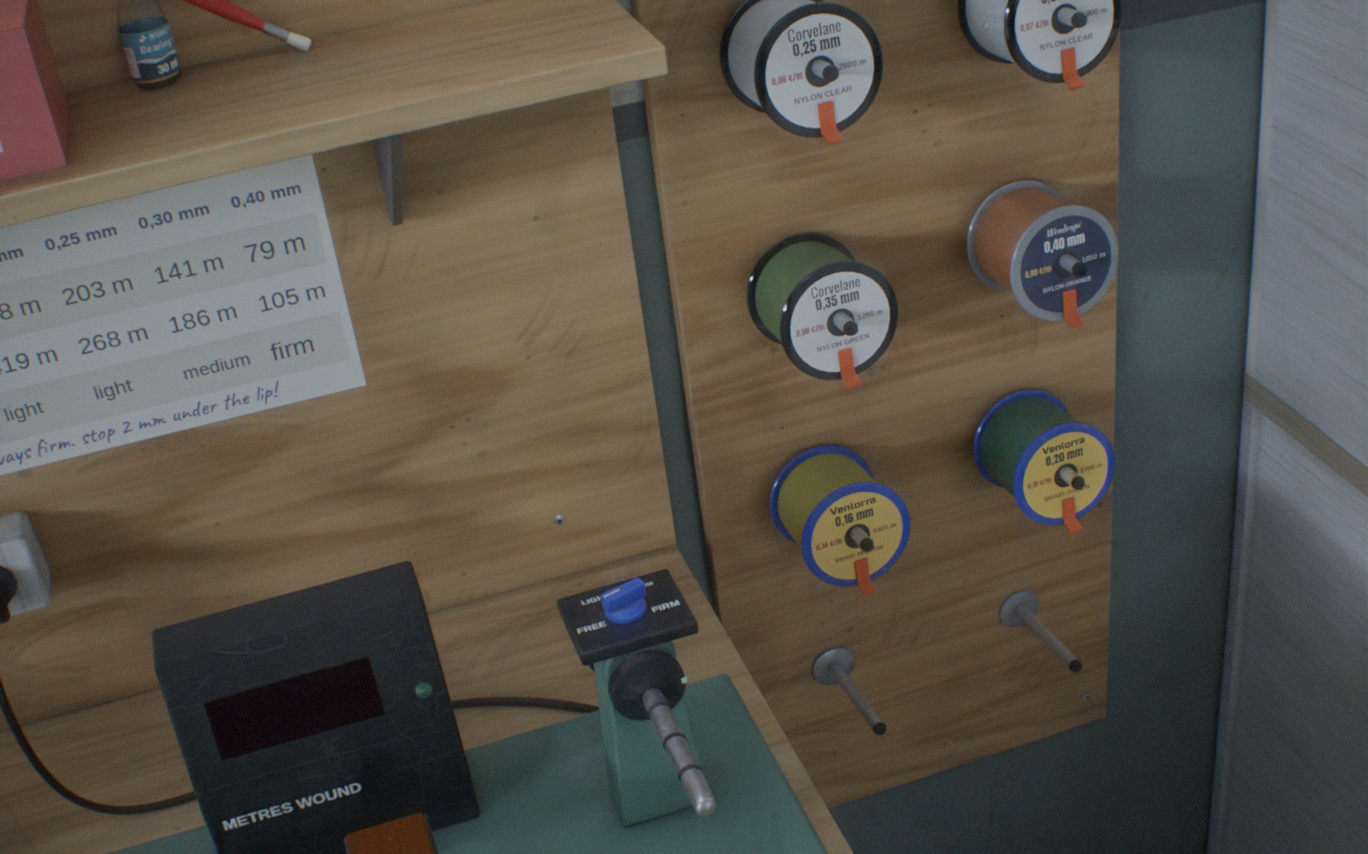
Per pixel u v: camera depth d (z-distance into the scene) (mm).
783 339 1318
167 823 1266
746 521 1513
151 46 1111
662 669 1020
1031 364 1527
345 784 1067
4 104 994
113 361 1256
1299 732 1735
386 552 1414
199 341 1270
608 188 1315
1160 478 1677
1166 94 1457
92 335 1241
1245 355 1633
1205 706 1871
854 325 1301
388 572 1074
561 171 1296
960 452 1551
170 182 1022
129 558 1341
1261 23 1452
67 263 1208
